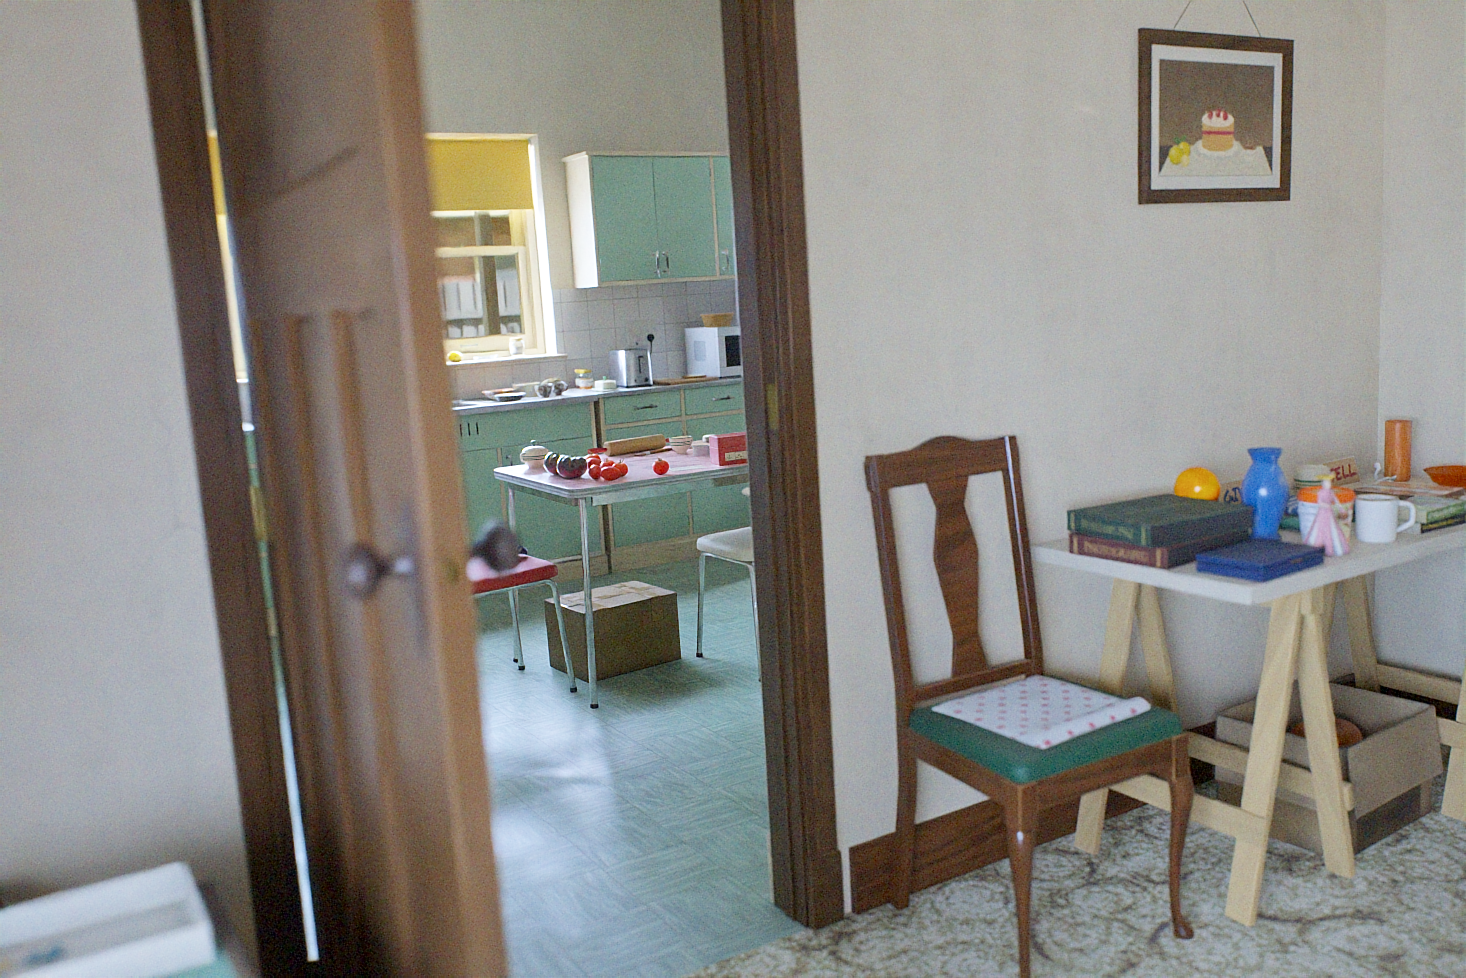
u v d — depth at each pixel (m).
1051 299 2.851
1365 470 3.558
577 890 2.905
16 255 1.787
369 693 1.429
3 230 1.775
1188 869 2.826
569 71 6.389
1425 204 3.369
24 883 1.875
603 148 6.530
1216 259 3.132
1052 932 2.592
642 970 2.543
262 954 2.054
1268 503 2.711
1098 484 2.994
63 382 1.834
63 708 1.878
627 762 3.685
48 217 1.802
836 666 2.637
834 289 2.534
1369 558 2.558
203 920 1.315
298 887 2.079
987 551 2.828
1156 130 2.959
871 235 2.569
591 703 4.188
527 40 6.257
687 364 6.841
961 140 2.666
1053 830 3.008
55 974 1.221
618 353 6.324
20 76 1.767
